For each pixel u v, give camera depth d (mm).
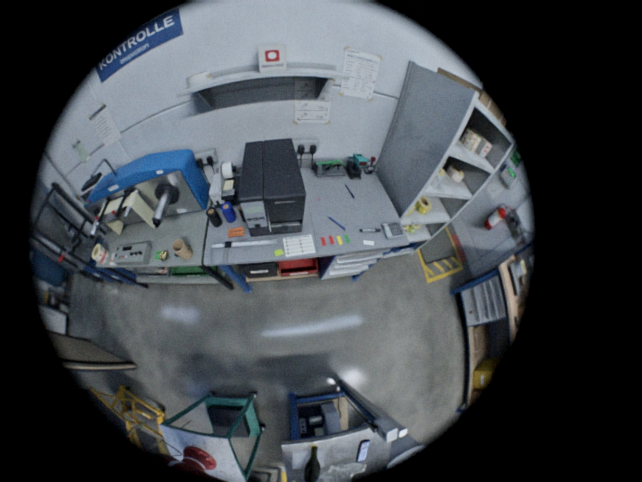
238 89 658
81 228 1037
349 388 935
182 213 1146
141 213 885
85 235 1392
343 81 623
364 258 1028
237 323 1496
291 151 800
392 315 1432
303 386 1172
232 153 1029
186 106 672
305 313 1527
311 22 330
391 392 1008
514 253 673
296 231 892
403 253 1635
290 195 654
